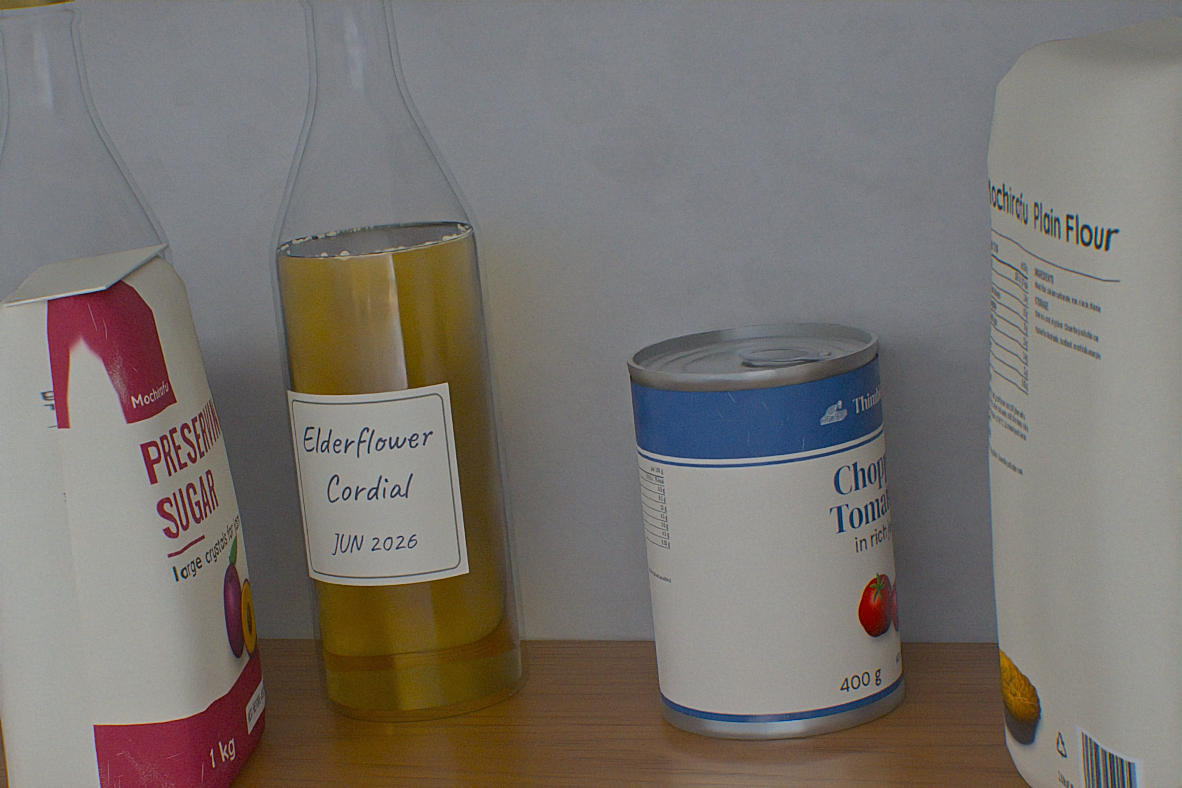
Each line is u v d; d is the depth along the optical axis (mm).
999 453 777
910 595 946
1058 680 750
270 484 1022
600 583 985
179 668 840
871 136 915
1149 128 681
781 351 884
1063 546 732
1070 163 704
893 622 879
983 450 926
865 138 916
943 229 913
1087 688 733
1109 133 689
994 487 785
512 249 968
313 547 917
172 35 994
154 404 837
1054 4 885
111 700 842
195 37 992
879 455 867
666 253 949
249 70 987
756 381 840
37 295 830
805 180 926
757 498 848
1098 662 720
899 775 821
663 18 930
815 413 845
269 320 1007
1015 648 779
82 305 826
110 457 829
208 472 866
